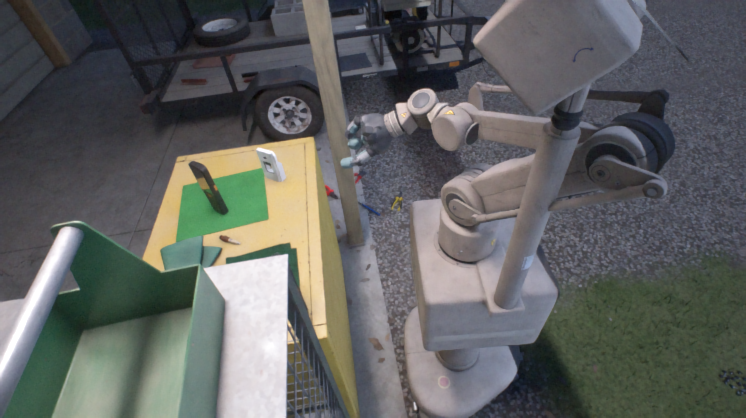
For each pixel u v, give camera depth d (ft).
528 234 2.231
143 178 9.474
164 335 1.688
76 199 9.087
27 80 13.333
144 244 7.898
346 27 11.875
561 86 1.381
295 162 4.728
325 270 3.773
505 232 3.414
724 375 5.333
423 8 9.876
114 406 1.488
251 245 3.821
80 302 1.602
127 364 1.605
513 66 1.418
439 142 2.740
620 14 1.225
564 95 1.401
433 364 4.898
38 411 1.424
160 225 4.117
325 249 4.144
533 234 2.222
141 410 1.470
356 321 6.325
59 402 1.514
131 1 8.960
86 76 14.049
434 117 2.708
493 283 3.020
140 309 1.718
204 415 1.351
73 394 1.533
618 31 1.193
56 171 9.953
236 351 1.621
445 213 3.105
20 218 8.751
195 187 4.513
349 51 10.592
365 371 5.736
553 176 1.897
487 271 3.102
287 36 11.704
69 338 1.644
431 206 3.710
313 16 4.353
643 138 1.691
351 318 6.370
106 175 9.673
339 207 8.250
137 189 9.186
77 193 9.244
